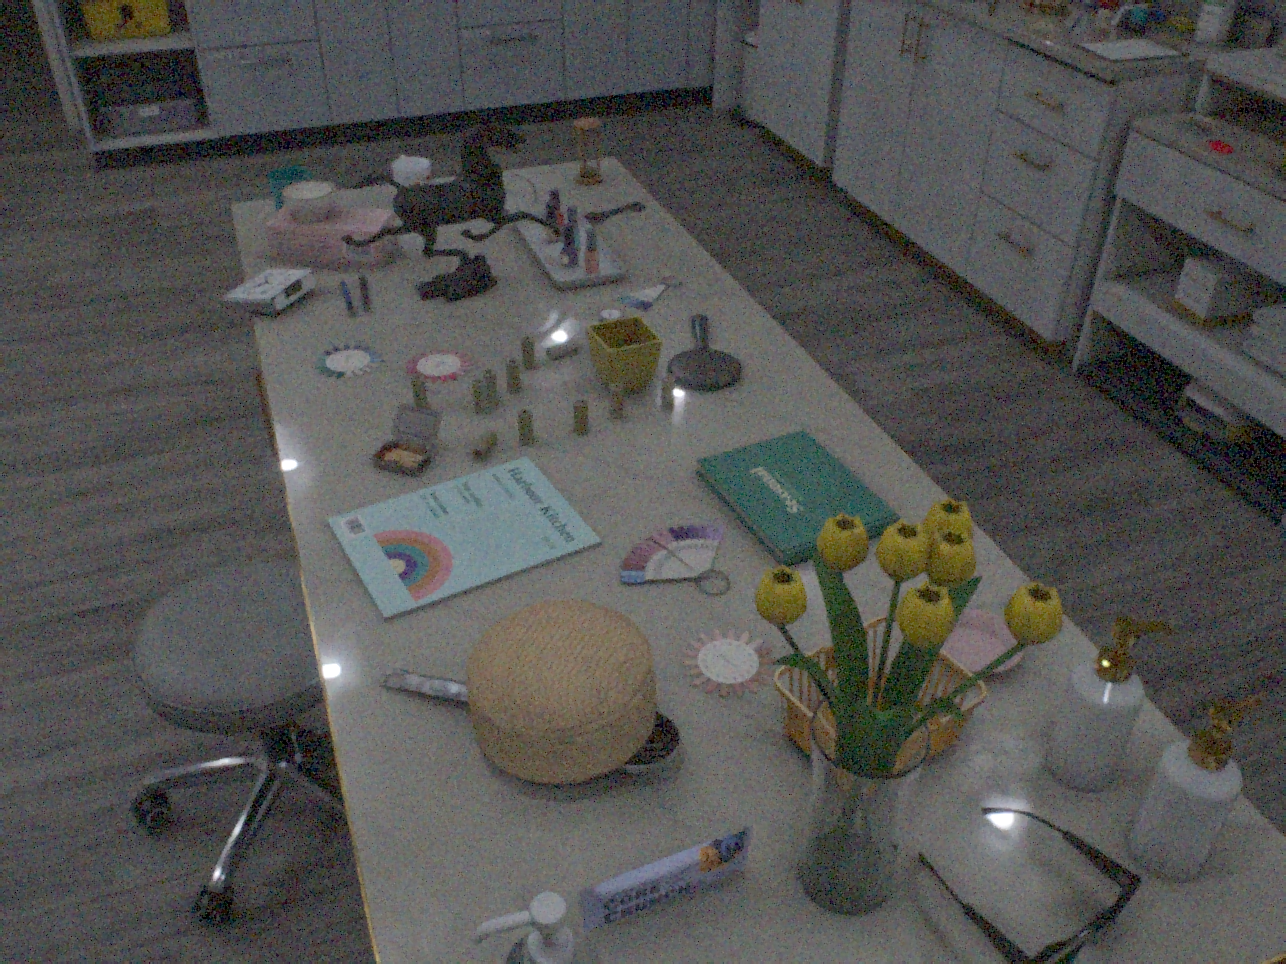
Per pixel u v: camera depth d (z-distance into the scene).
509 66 4.812
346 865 1.926
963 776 1.110
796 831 1.056
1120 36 3.049
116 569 2.547
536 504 1.454
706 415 1.641
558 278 1.993
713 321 1.876
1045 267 3.215
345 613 1.293
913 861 1.031
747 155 4.732
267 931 1.825
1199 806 0.956
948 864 1.029
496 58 4.775
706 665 1.227
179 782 1.942
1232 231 2.643
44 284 3.703
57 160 4.619
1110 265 3.099
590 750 1.042
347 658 1.235
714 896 1.000
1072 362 3.342
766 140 4.883
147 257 3.877
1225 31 2.961
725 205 4.292
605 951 0.956
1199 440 2.955
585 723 1.026
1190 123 2.794
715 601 1.315
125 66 4.817
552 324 1.863
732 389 1.700
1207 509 2.763
